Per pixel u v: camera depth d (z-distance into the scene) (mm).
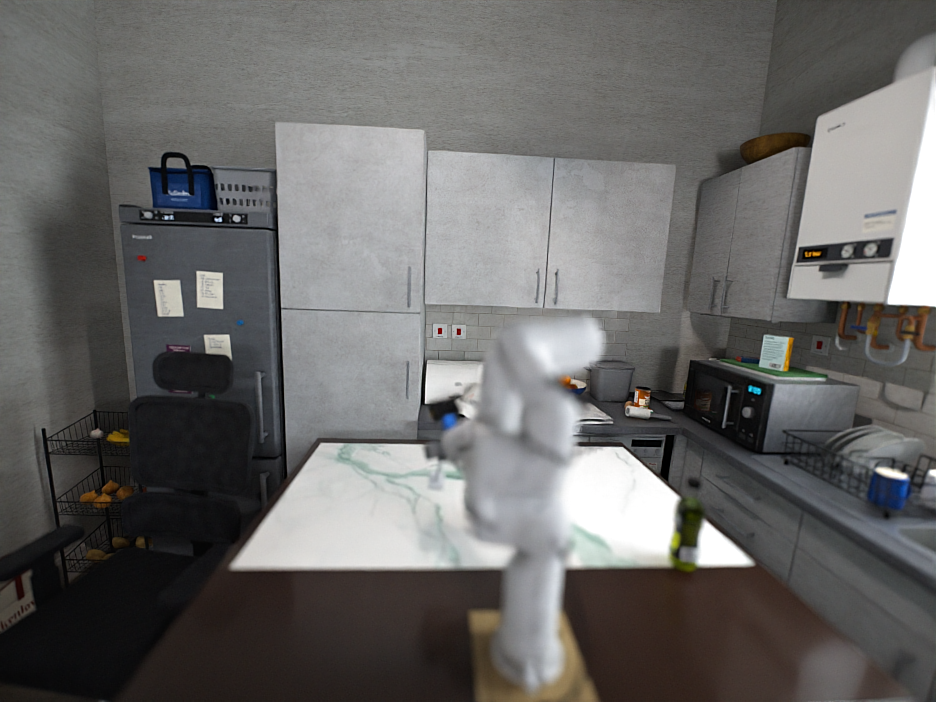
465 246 1944
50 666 1011
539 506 643
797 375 1577
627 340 2392
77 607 1163
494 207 1919
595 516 1184
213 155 2127
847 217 1427
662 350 2423
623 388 2206
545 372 547
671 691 668
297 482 1312
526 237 1950
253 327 1679
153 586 1259
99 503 1866
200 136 2108
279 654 708
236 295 1654
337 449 1580
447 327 2330
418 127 2150
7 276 1634
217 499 1446
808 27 1929
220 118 2098
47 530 1837
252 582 874
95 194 2043
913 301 1291
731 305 1963
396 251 1692
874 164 1338
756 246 1813
